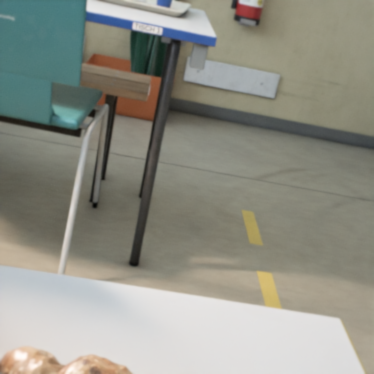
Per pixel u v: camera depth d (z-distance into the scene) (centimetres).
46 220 201.4
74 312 31.5
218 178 273.9
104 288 34.2
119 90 205.0
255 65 362.4
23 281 33.2
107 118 195.3
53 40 143.2
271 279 194.6
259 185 276.3
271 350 31.9
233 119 374.1
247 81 364.0
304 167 316.5
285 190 277.1
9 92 152.3
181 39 153.0
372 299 196.0
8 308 30.7
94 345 29.3
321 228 243.3
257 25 353.6
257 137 353.2
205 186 261.1
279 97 370.1
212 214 234.2
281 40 357.1
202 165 286.3
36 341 28.7
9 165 238.9
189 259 196.2
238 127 365.8
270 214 246.3
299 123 375.8
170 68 162.2
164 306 33.7
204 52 156.3
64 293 32.9
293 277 199.1
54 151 263.7
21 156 250.4
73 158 260.4
